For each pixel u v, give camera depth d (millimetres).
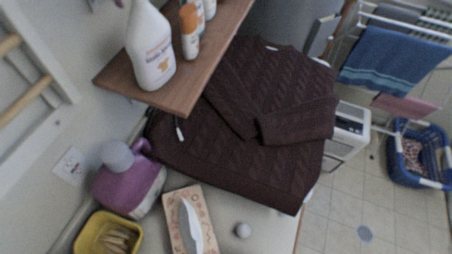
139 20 398
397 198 1727
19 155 404
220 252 683
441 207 1709
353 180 1785
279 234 719
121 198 551
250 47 995
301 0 973
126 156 528
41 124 427
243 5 727
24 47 340
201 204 703
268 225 731
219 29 654
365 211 1662
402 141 1875
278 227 730
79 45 471
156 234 699
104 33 524
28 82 386
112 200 547
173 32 636
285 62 958
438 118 1829
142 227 707
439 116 1811
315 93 873
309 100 855
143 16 397
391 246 1546
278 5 1017
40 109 428
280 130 757
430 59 1120
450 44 1397
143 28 406
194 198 711
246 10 714
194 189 726
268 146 744
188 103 509
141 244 674
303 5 989
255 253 687
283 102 844
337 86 1944
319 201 1683
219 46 615
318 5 994
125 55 577
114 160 513
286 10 1021
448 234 1607
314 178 697
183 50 547
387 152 1912
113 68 552
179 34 632
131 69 553
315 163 721
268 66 939
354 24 1511
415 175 1727
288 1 987
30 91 364
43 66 367
